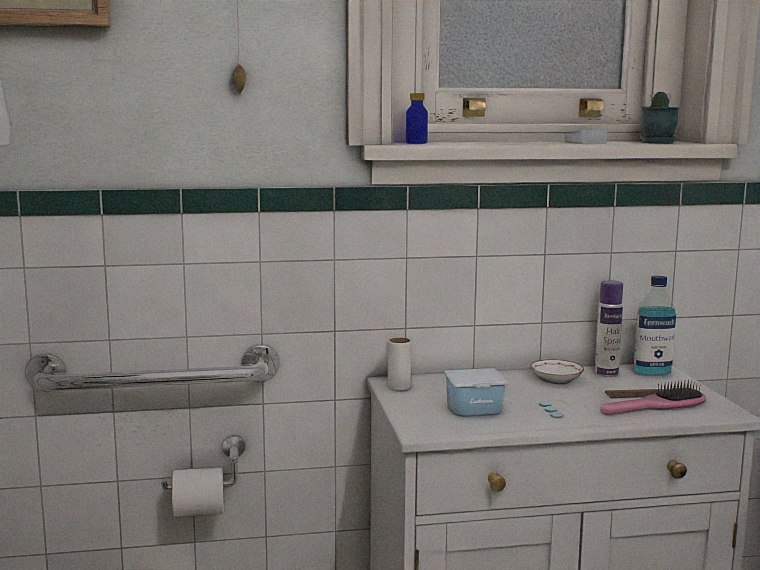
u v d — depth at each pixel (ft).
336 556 6.386
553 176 6.069
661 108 6.112
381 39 5.677
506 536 5.238
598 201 6.169
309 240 5.884
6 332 5.665
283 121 5.723
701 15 6.189
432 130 6.243
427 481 5.076
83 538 6.031
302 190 5.796
